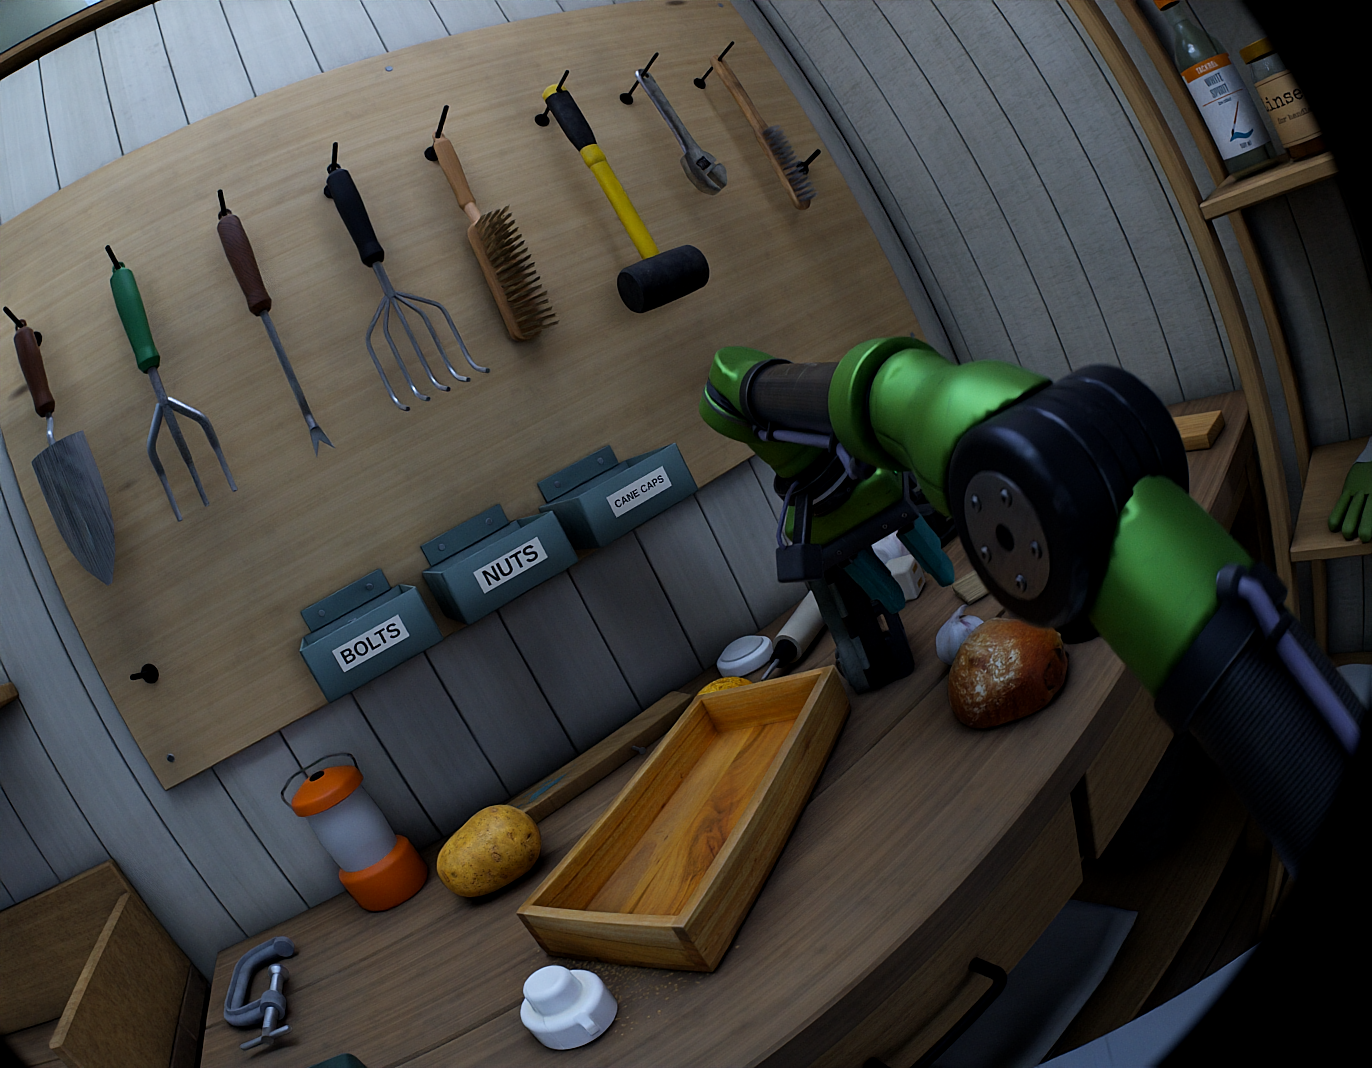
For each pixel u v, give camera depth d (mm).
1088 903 768
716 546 938
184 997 554
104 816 633
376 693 772
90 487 620
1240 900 682
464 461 824
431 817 775
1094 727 411
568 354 882
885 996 326
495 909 574
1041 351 985
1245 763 126
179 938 639
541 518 713
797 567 470
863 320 1058
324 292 785
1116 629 178
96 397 678
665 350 929
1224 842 683
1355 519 404
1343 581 573
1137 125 655
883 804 470
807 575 468
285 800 663
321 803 634
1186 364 753
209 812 684
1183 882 687
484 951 512
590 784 740
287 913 696
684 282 842
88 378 676
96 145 698
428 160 844
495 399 844
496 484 834
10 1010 494
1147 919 681
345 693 629
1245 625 134
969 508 232
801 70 1123
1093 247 817
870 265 1080
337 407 779
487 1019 422
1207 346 708
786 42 1098
